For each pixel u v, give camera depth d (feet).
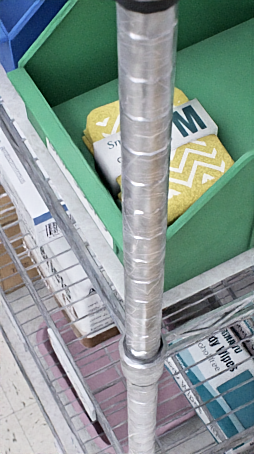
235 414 4.315
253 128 2.365
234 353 4.489
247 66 2.474
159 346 2.057
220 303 4.859
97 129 2.258
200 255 2.078
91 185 2.050
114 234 1.981
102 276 2.183
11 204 5.715
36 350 6.166
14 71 2.235
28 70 2.271
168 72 1.213
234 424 4.303
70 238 2.347
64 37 2.239
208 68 2.477
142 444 2.600
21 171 3.573
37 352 6.158
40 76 2.312
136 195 1.461
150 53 1.164
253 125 2.370
